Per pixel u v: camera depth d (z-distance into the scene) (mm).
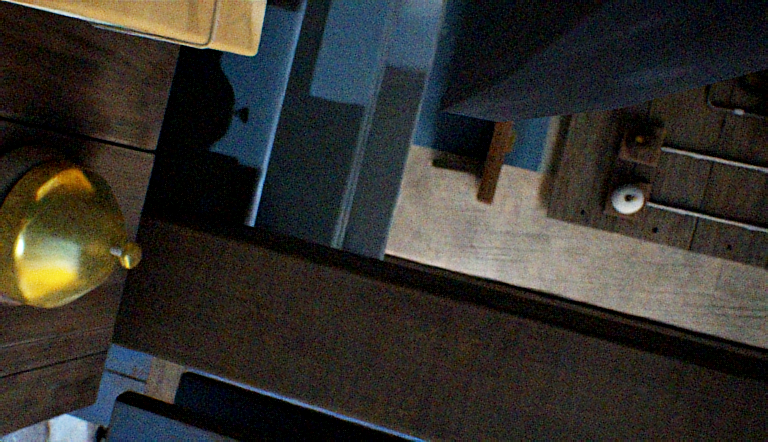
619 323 511
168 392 1737
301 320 453
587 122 1507
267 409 549
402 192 1612
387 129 1127
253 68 609
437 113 1595
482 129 1574
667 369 408
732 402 400
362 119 845
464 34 1586
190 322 469
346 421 544
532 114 87
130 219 464
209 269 467
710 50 66
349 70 848
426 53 1112
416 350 438
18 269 331
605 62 67
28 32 343
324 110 854
